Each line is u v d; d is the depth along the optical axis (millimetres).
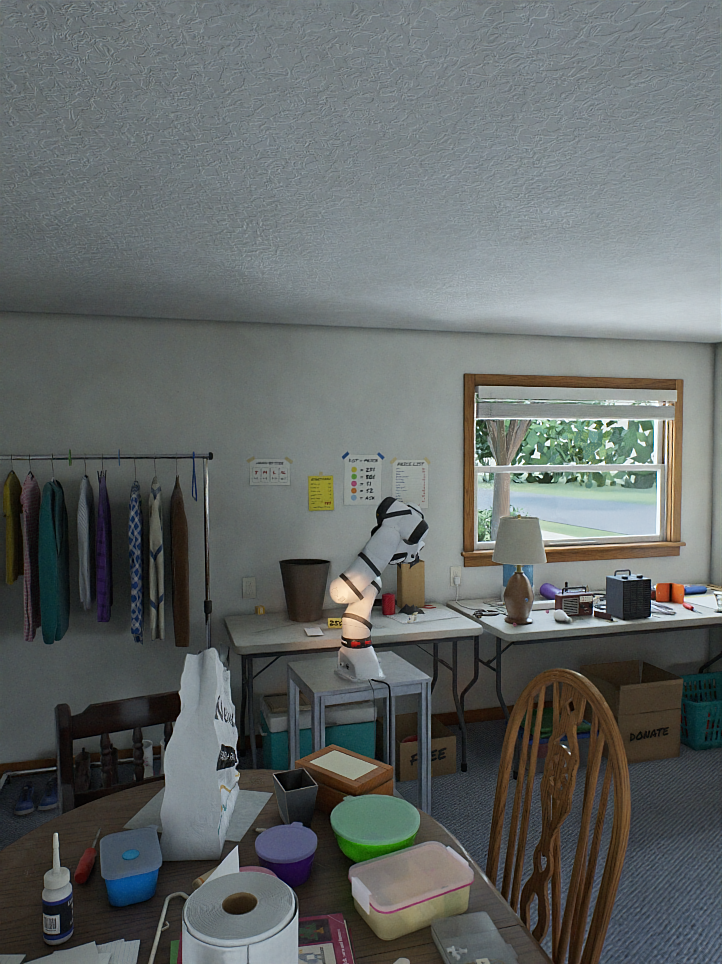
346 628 2727
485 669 4139
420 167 1697
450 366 3986
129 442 3536
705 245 2352
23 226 2114
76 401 3460
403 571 3817
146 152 1603
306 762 1681
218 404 3646
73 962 1137
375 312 3430
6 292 2964
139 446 3550
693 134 1529
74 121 1452
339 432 3829
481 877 1377
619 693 3899
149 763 3329
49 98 1358
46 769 3408
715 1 1078
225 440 3665
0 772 3437
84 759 3349
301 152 1608
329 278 2762
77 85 1311
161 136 1523
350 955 1129
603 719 1375
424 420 3959
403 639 3314
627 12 1104
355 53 1212
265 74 1277
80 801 2090
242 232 2184
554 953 1549
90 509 3365
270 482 3738
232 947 798
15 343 3373
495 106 1400
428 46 1193
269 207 1965
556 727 1565
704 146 1590
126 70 1261
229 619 3612
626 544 4343
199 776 1465
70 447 3462
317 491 3809
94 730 2133
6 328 3359
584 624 3461
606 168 1709
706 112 1431
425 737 2686
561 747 1501
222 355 3640
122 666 3580
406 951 1174
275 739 3237
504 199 1914
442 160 1657
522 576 3490
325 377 3793
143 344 3532
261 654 3159
